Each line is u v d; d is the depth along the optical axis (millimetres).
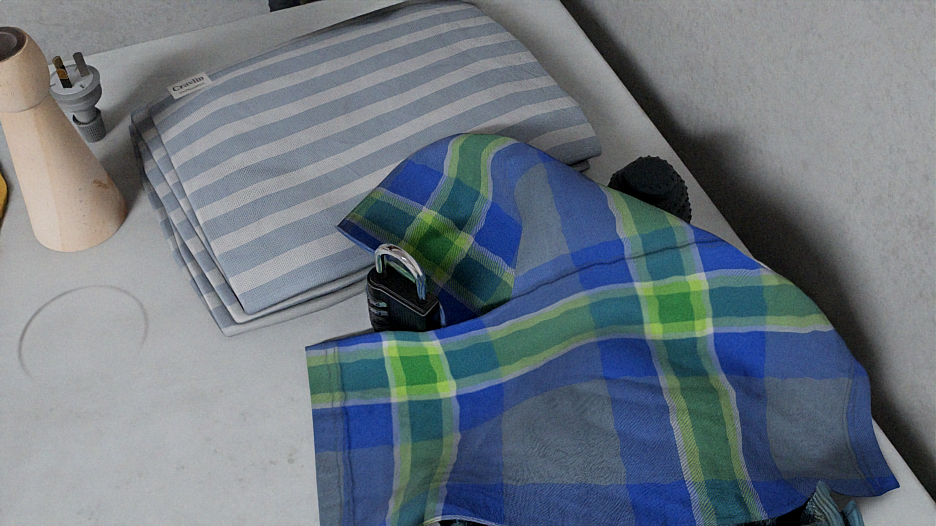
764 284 492
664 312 515
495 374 536
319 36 702
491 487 452
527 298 518
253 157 615
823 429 518
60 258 609
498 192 574
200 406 540
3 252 612
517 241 578
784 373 510
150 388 547
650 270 503
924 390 560
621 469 457
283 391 546
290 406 540
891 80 510
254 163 612
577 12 881
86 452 520
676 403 478
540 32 762
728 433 472
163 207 629
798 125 604
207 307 580
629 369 494
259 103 644
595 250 503
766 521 474
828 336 509
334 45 687
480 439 498
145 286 595
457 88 653
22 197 644
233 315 562
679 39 716
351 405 538
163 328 574
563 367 508
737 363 507
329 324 577
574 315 529
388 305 537
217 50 746
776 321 500
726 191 716
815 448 511
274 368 556
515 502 442
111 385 548
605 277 513
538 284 513
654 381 488
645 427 471
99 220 608
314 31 712
